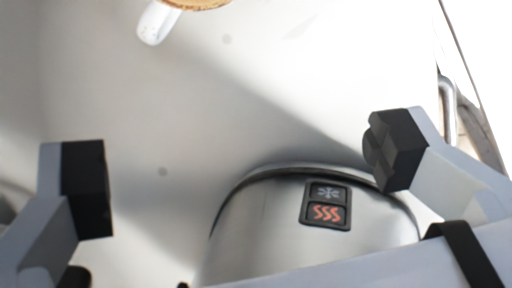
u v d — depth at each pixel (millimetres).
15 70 255
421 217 282
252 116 266
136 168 268
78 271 201
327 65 263
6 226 256
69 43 254
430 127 147
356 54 262
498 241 110
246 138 268
